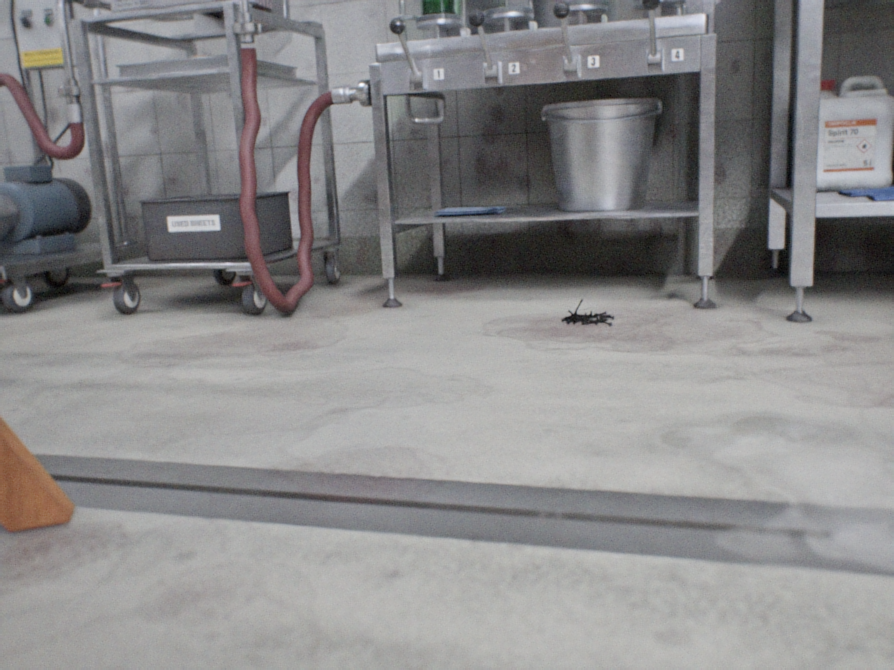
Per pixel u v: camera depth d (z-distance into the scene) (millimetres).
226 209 2044
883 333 1504
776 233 2168
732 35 2181
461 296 2129
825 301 1823
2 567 773
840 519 783
